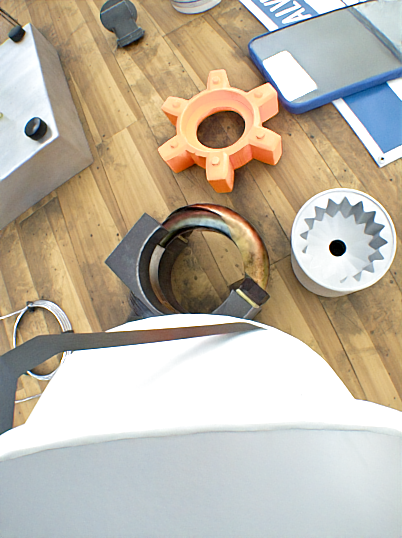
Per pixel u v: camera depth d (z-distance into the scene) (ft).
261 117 0.619
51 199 0.777
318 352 0.564
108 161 0.744
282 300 0.595
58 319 0.698
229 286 0.625
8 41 0.748
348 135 0.600
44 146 0.625
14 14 1.018
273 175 0.632
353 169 0.590
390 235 0.414
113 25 0.723
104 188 0.735
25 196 0.741
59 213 0.762
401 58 0.550
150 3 0.804
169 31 0.763
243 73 0.683
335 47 0.593
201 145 0.625
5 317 0.748
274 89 0.626
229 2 0.728
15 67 0.707
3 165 0.650
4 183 0.662
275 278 0.604
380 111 0.580
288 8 0.671
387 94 0.580
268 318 0.597
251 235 0.531
